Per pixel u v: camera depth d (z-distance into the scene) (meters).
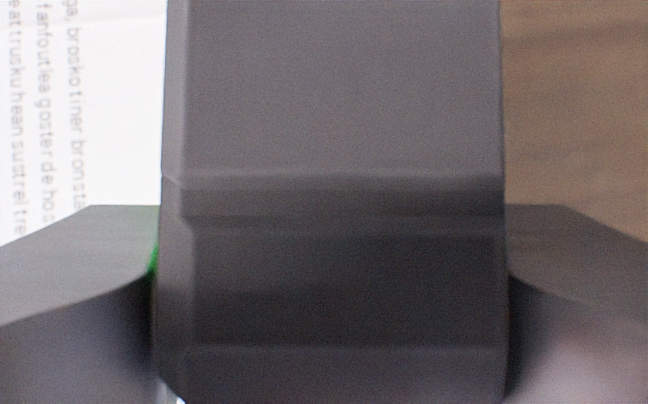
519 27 0.184
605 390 0.115
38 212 0.177
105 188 0.178
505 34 0.184
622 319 0.112
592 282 0.119
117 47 0.182
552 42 0.183
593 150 0.180
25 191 0.178
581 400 0.118
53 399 0.116
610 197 0.178
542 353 0.119
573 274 0.121
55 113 0.180
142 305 0.122
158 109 0.180
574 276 0.121
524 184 0.179
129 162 0.178
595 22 0.184
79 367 0.117
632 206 0.178
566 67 0.182
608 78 0.182
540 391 0.121
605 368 0.115
